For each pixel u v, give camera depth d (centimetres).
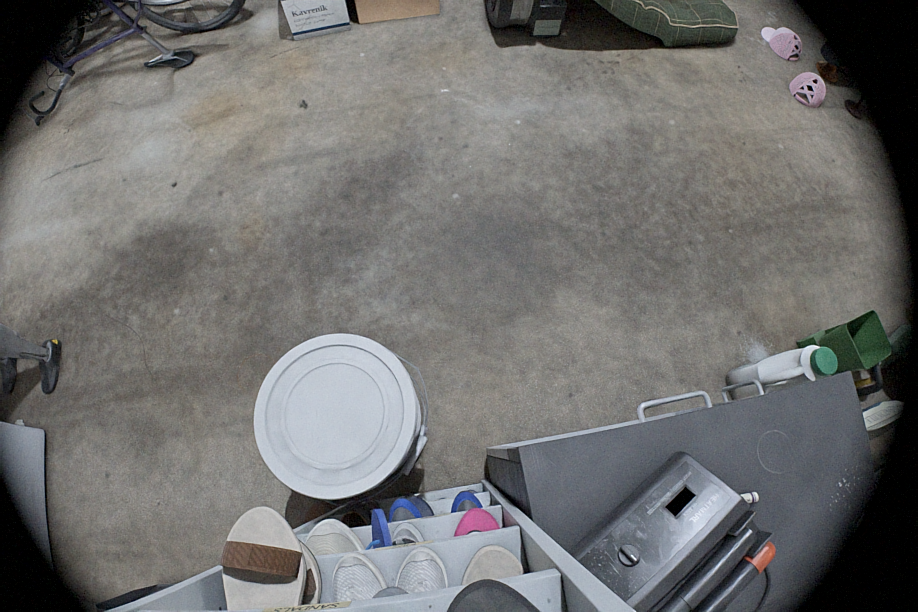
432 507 89.8
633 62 174.2
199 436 123.7
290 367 81.7
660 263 140.0
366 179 154.7
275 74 176.3
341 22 180.4
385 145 160.0
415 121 163.8
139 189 157.1
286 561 41.2
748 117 163.0
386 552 48.9
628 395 125.1
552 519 54.6
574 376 127.6
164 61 179.9
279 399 79.6
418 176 154.5
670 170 153.4
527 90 168.5
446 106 166.2
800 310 132.8
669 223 145.4
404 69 174.4
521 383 127.3
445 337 132.9
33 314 139.5
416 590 43.4
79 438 123.5
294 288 140.1
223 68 179.6
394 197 151.6
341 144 160.8
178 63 179.2
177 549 112.2
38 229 153.0
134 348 134.0
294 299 138.7
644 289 136.9
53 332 136.8
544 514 54.9
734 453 56.6
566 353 130.2
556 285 138.1
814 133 160.5
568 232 144.9
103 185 158.9
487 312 135.5
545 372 128.3
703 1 172.1
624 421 122.5
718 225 144.8
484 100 166.9
